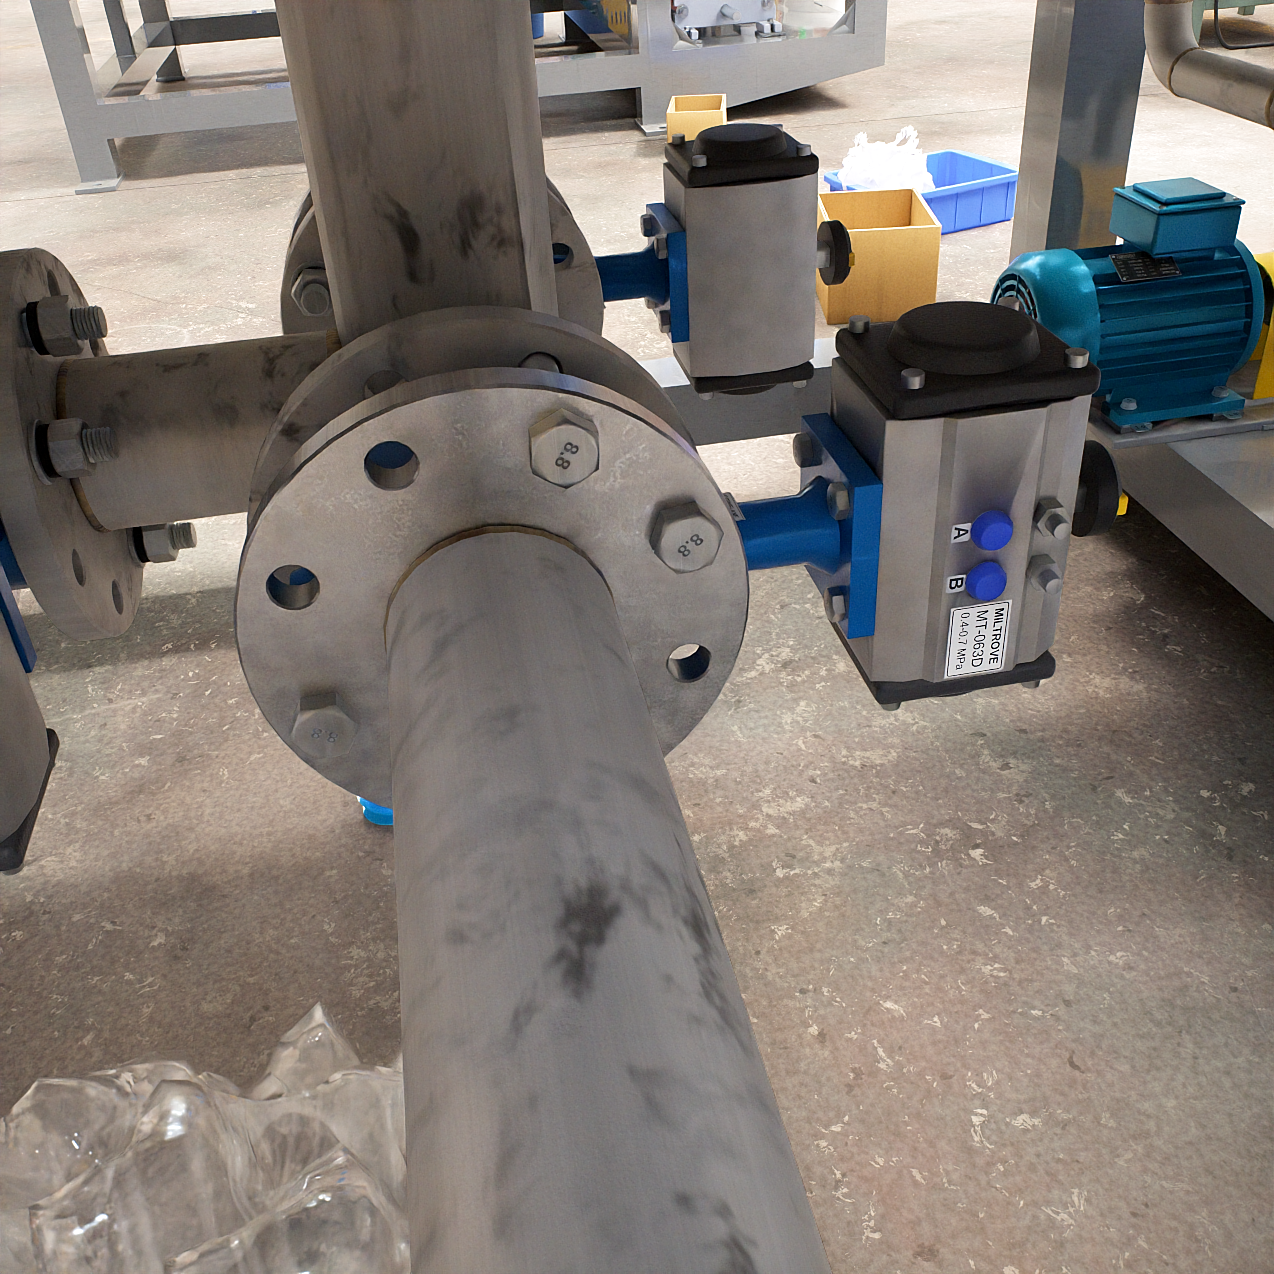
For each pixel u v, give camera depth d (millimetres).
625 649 448
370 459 467
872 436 506
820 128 3331
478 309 509
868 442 512
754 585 1462
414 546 470
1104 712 1231
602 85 3347
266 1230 831
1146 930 1000
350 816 1167
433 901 331
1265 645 1308
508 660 398
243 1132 894
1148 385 1295
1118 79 1377
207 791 1209
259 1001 992
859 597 529
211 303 2420
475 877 325
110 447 583
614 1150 253
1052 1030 927
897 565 524
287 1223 835
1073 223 1457
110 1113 914
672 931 312
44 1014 993
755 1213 250
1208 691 1249
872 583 526
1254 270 1250
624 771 363
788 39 3378
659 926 311
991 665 554
